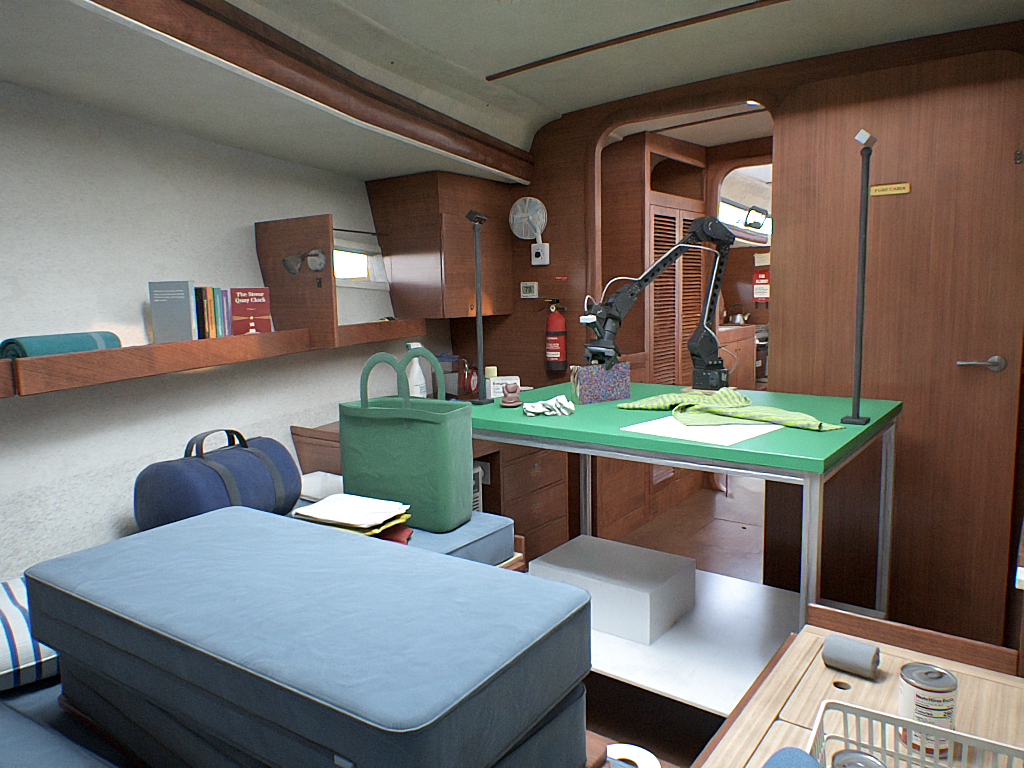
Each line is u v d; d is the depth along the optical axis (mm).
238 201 2455
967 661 1329
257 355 2104
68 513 1651
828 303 2494
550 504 3032
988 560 2295
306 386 2597
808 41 2317
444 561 953
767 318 6787
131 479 1831
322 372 2689
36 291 1671
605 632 2179
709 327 2453
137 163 2067
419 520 1803
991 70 2150
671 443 1719
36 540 1566
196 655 749
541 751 781
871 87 2342
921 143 2277
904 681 1091
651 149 3679
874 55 2396
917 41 2319
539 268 3283
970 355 2263
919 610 2431
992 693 1234
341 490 2108
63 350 1549
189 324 1884
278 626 769
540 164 3217
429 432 1754
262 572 916
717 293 2449
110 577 926
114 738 922
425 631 752
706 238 2395
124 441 1834
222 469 1702
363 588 861
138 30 1356
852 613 1444
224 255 2320
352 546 1015
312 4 1722
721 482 4641
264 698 691
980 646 1314
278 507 1825
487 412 2172
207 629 776
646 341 3759
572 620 812
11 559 1506
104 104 1918
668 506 4099
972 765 1052
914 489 2399
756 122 3633
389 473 1828
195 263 2186
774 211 2566
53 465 1641
